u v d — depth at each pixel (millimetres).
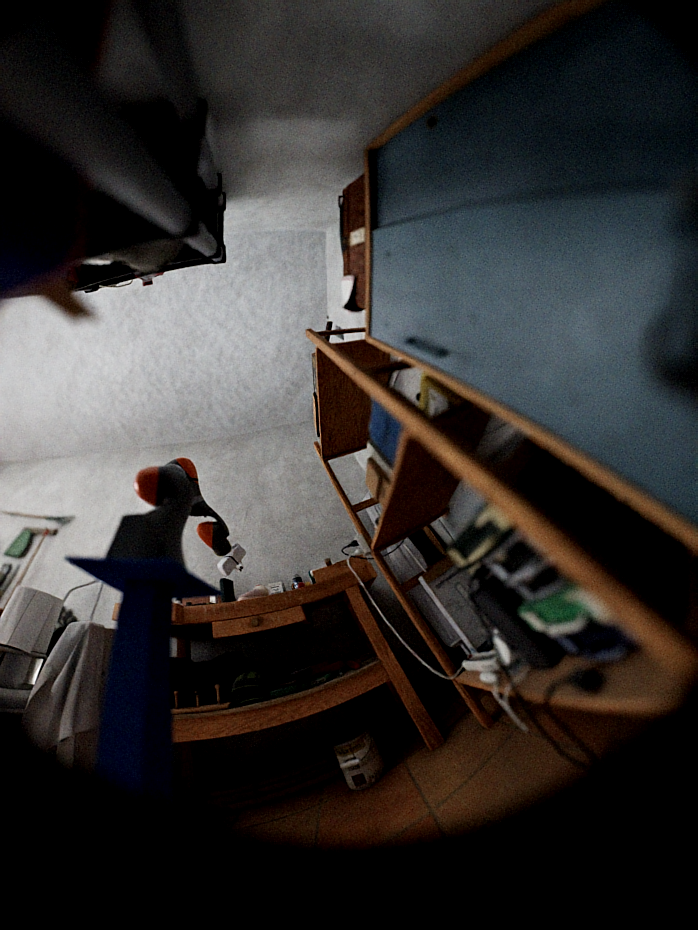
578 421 200
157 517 411
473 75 149
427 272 488
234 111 303
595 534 140
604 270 136
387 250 617
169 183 199
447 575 567
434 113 282
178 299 1680
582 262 163
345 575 753
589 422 182
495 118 180
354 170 752
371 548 784
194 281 1688
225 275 1797
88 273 500
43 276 85
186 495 568
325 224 1795
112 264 556
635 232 82
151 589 234
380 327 744
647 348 72
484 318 366
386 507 613
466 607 418
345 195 775
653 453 86
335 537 1353
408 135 385
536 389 276
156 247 399
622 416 133
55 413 1265
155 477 528
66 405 1333
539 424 271
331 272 2080
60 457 1374
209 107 262
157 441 2032
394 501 613
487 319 360
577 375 202
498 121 180
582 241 153
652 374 63
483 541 308
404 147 418
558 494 234
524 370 297
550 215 183
